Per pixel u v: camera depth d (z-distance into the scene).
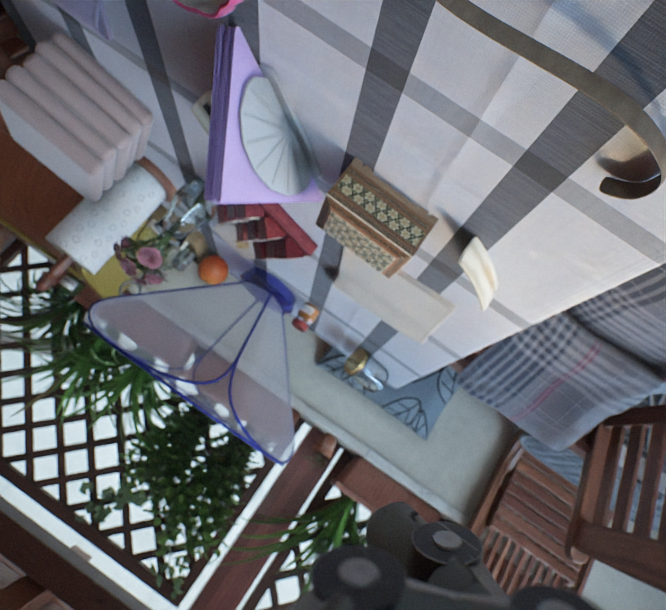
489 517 1.783
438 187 0.511
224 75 0.500
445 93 0.405
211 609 1.794
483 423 1.925
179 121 0.749
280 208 0.782
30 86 0.693
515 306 0.611
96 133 0.733
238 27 0.480
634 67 0.303
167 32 0.572
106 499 1.868
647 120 0.311
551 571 1.770
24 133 0.761
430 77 0.401
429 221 0.554
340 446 2.014
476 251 0.539
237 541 1.867
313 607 0.068
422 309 0.781
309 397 1.866
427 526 0.118
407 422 1.819
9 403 1.945
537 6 0.307
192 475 1.822
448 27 0.355
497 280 0.585
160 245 0.847
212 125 0.527
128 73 0.718
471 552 0.108
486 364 1.209
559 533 1.777
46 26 0.752
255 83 0.511
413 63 0.400
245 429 0.880
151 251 0.803
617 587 1.818
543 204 0.442
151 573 1.748
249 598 1.856
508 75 0.358
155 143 0.884
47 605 1.888
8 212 1.532
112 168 0.800
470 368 1.245
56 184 1.431
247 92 0.507
